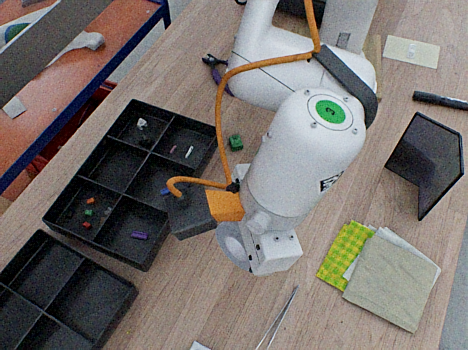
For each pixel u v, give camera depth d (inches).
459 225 27.51
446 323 56.94
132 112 32.87
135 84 35.18
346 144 11.91
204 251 26.90
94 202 28.69
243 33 13.78
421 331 23.96
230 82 14.69
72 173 30.41
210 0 41.25
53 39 25.03
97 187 28.80
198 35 38.43
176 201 15.54
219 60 35.91
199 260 26.57
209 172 30.20
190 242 27.26
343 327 24.17
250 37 13.49
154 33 91.20
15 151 36.48
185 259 26.63
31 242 26.16
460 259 61.83
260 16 13.27
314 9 37.14
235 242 20.68
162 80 35.37
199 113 33.28
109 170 30.34
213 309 24.88
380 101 33.56
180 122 31.96
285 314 24.64
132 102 32.32
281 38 13.88
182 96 34.32
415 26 38.47
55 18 24.53
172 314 24.77
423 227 27.49
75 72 41.69
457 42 37.17
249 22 13.54
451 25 38.44
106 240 27.34
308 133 11.80
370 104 13.43
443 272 25.81
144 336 24.13
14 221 28.37
